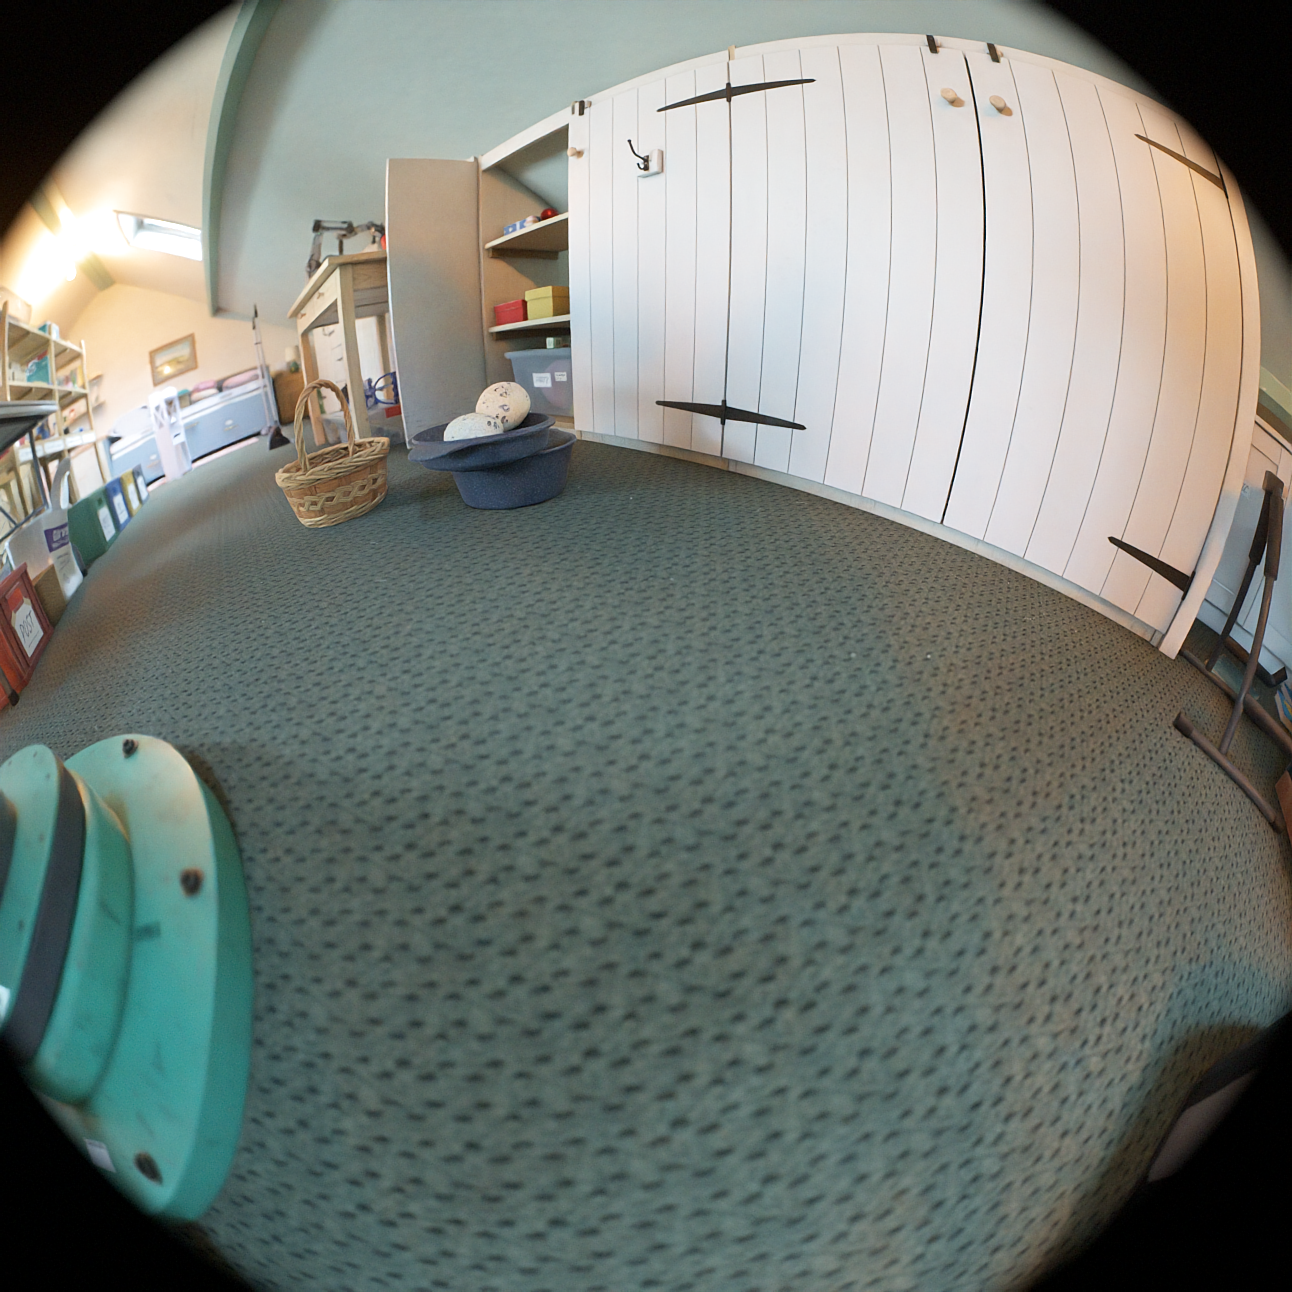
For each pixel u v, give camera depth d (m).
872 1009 0.202
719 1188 0.121
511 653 0.492
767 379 0.864
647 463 1.111
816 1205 0.102
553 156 0.969
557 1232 0.095
